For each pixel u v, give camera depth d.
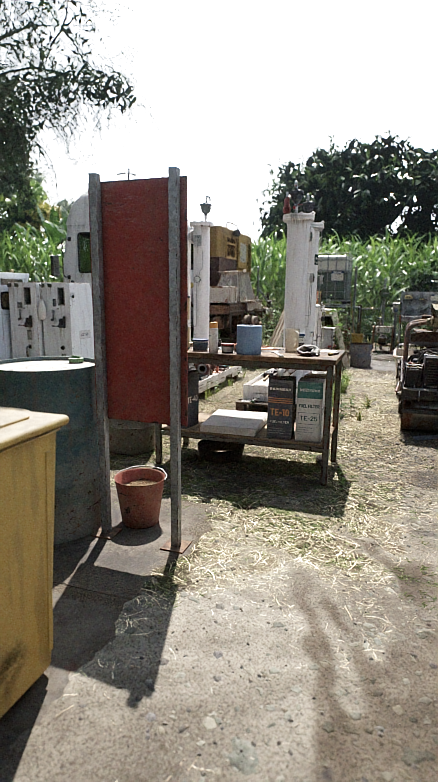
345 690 1.634
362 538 2.651
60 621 1.951
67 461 2.498
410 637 1.890
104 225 2.370
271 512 2.952
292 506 3.039
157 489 2.693
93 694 1.603
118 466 3.698
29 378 2.365
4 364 2.715
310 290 6.019
